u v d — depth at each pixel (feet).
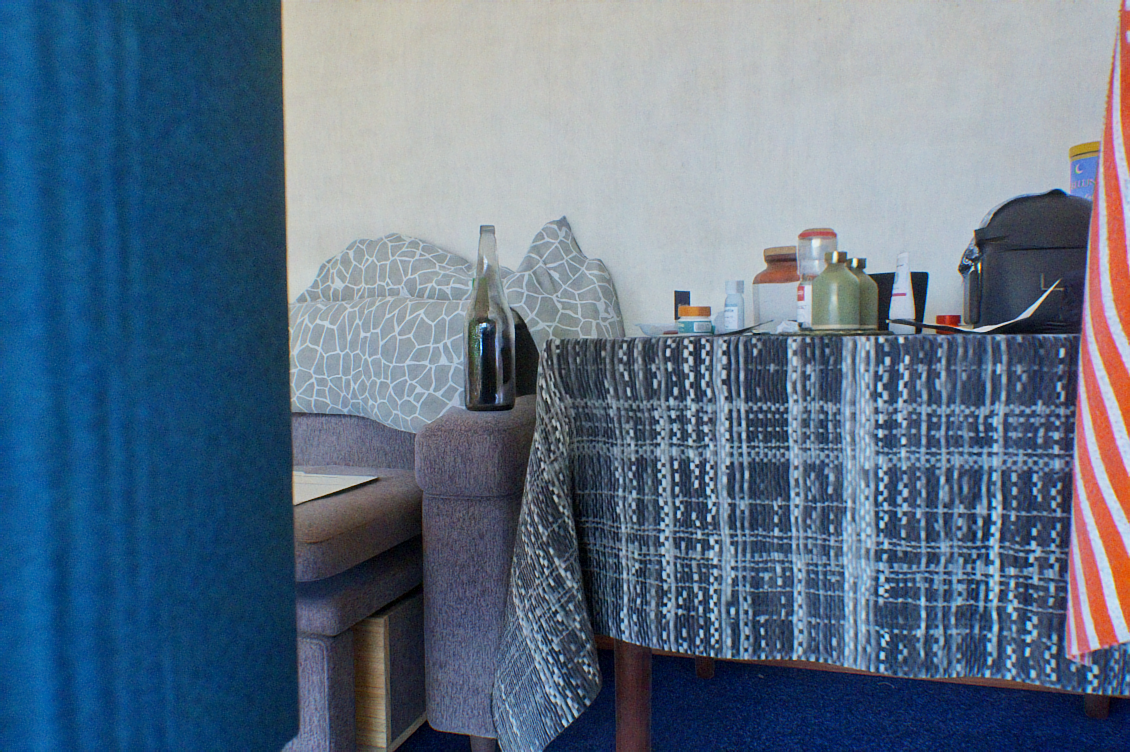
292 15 6.898
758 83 5.892
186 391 1.482
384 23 6.670
